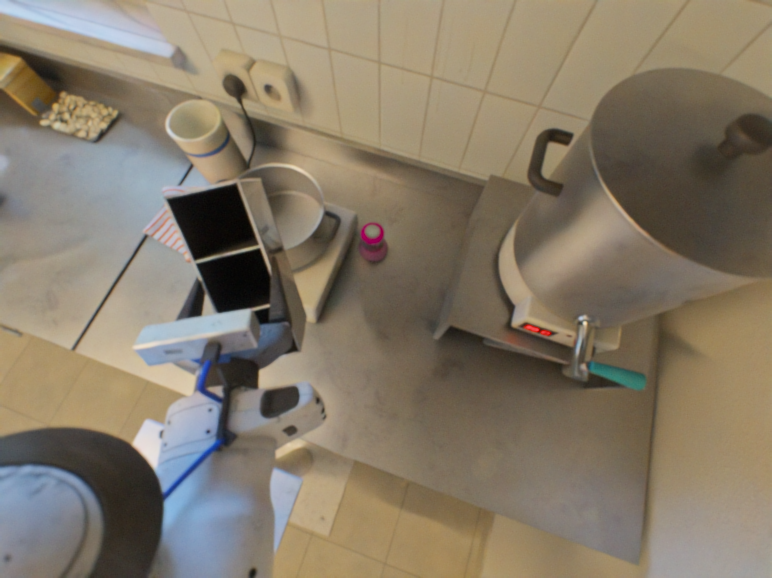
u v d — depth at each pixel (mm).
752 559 476
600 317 457
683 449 642
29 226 807
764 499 487
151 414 1512
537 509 643
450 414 695
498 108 601
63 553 120
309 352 728
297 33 596
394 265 798
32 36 838
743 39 404
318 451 1471
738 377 584
